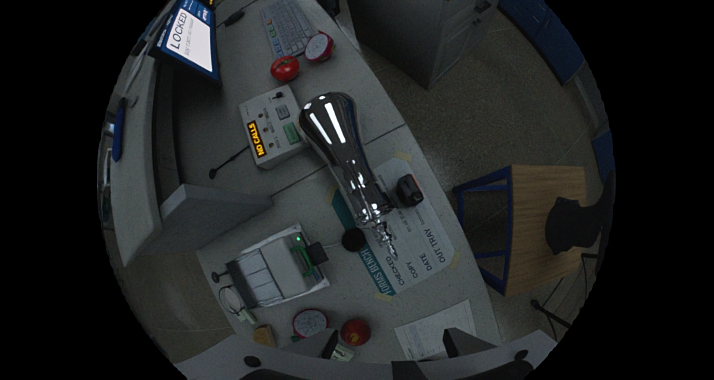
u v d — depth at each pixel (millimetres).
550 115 1195
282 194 610
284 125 584
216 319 1362
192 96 720
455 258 528
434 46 920
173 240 417
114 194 309
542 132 1198
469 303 504
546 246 501
